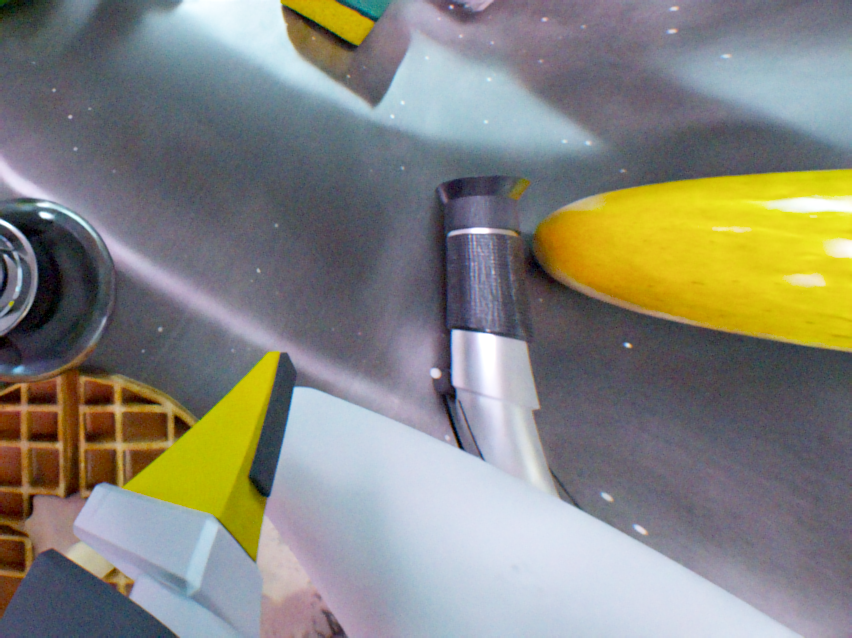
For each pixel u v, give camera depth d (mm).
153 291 198
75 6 256
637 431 155
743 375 159
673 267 134
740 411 156
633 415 156
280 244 197
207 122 221
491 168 193
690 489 150
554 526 63
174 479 60
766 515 148
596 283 148
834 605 143
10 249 83
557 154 191
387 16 231
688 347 162
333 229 196
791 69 194
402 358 172
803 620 142
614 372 161
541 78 206
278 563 152
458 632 59
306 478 102
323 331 182
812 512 149
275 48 231
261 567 152
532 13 219
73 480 167
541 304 170
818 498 150
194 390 182
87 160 222
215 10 244
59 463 164
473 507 65
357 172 203
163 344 190
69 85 238
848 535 147
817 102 188
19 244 84
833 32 197
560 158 190
